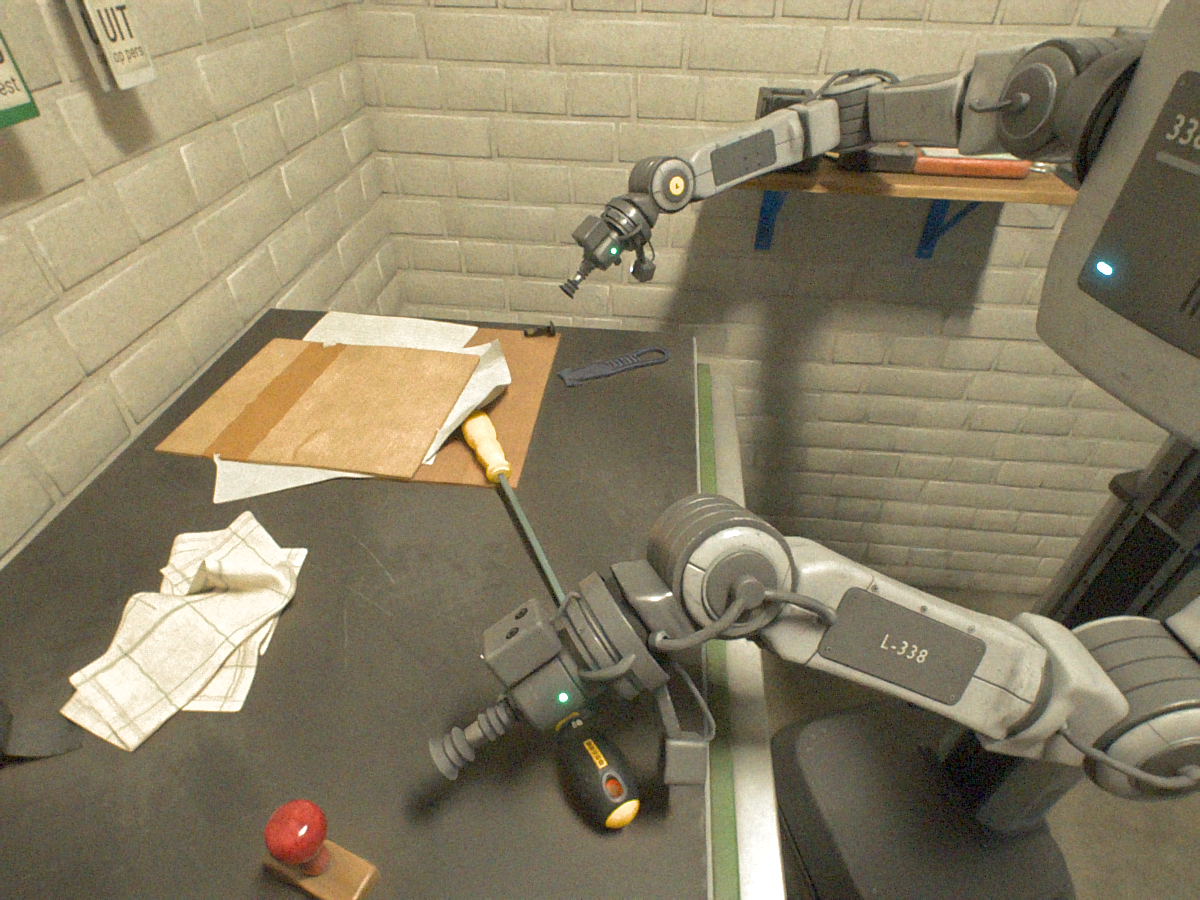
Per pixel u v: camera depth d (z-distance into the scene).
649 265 0.900
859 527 1.719
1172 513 0.723
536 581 0.546
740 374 1.459
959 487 1.601
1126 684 0.405
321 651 0.492
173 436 0.677
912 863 1.062
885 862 1.062
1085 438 1.484
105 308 0.651
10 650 0.488
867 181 0.985
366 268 1.233
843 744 1.212
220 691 0.464
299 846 0.326
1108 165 0.555
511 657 0.338
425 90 1.158
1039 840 1.092
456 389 0.743
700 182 0.843
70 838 0.391
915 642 0.373
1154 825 1.363
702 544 0.333
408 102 1.172
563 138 1.186
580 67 1.115
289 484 0.626
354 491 0.625
